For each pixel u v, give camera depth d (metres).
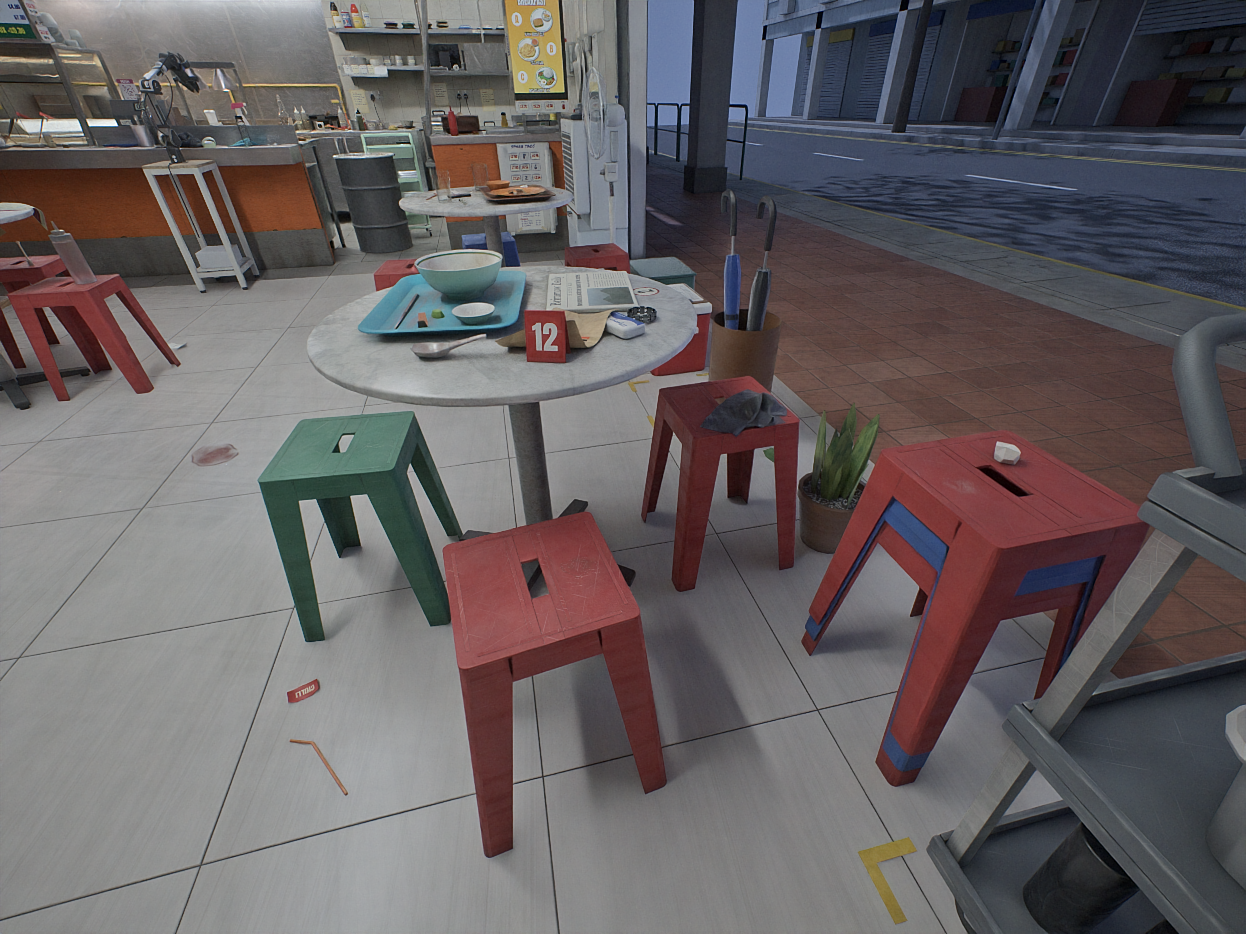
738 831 1.012
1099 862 0.688
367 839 1.015
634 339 1.044
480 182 4.482
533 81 4.119
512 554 0.963
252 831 1.033
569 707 1.220
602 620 0.837
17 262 2.802
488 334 1.081
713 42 6.696
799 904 0.923
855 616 1.417
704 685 1.258
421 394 0.866
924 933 0.891
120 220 4.116
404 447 1.292
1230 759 0.647
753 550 1.628
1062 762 0.622
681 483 1.389
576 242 3.867
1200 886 0.548
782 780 1.084
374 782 1.098
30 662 1.360
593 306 1.176
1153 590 0.519
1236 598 1.453
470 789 1.081
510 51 3.997
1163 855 0.569
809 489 1.603
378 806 1.061
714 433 1.295
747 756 1.124
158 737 1.190
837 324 3.199
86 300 2.383
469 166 4.407
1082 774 0.606
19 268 2.690
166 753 1.160
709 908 0.920
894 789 1.069
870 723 1.179
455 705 1.230
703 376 2.648
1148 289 3.594
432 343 0.999
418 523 1.300
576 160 3.529
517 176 4.389
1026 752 0.666
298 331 3.269
